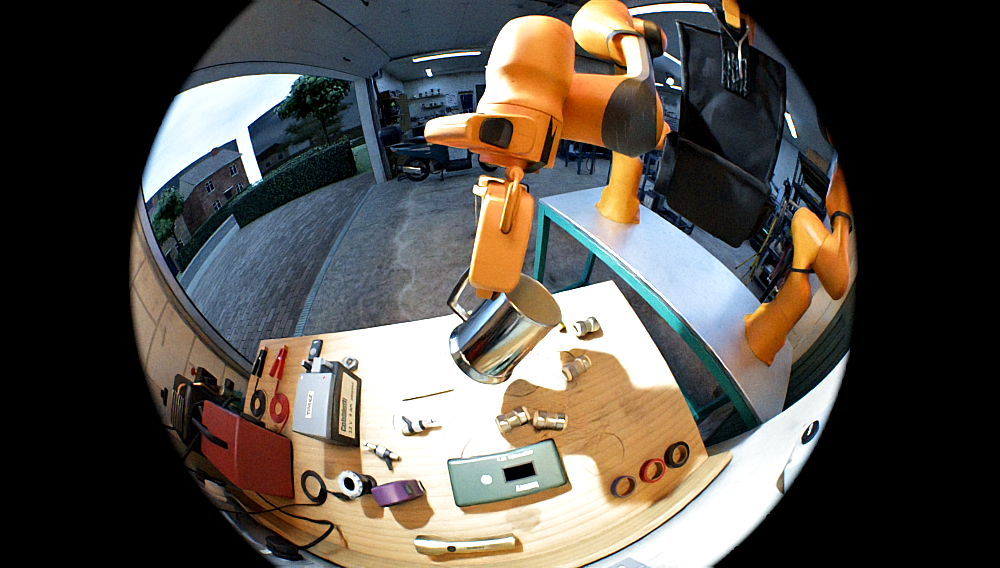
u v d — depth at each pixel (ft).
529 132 0.516
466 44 7.495
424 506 0.689
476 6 3.306
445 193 9.862
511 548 0.462
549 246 6.496
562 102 0.543
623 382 1.163
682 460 0.634
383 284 5.689
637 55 0.461
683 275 1.614
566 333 1.482
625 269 1.810
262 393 0.999
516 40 0.399
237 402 0.879
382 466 0.842
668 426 0.869
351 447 0.896
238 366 1.541
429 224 7.827
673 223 6.550
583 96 0.566
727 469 0.352
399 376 1.274
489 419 1.094
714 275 1.571
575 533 0.520
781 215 1.517
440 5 2.953
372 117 9.518
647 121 0.485
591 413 1.057
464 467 0.811
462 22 4.542
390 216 8.647
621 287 5.154
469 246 6.684
